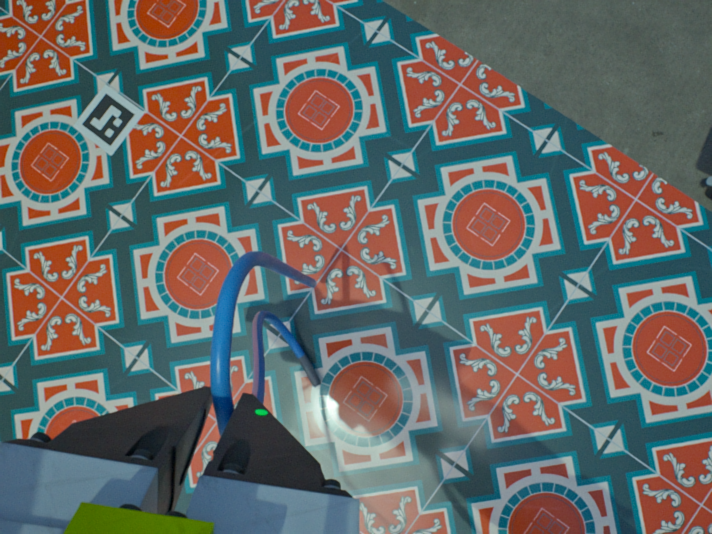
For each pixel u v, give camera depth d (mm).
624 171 436
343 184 450
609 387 418
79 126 471
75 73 477
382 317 435
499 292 432
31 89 479
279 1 472
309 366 422
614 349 421
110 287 453
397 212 444
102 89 474
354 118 456
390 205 445
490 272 434
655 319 421
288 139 457
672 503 405
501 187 441
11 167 471
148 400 440
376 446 425
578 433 416
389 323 435
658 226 429
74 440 132
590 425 416
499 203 440
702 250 425
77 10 485
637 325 422
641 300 424
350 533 119
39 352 451
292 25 469
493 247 436
